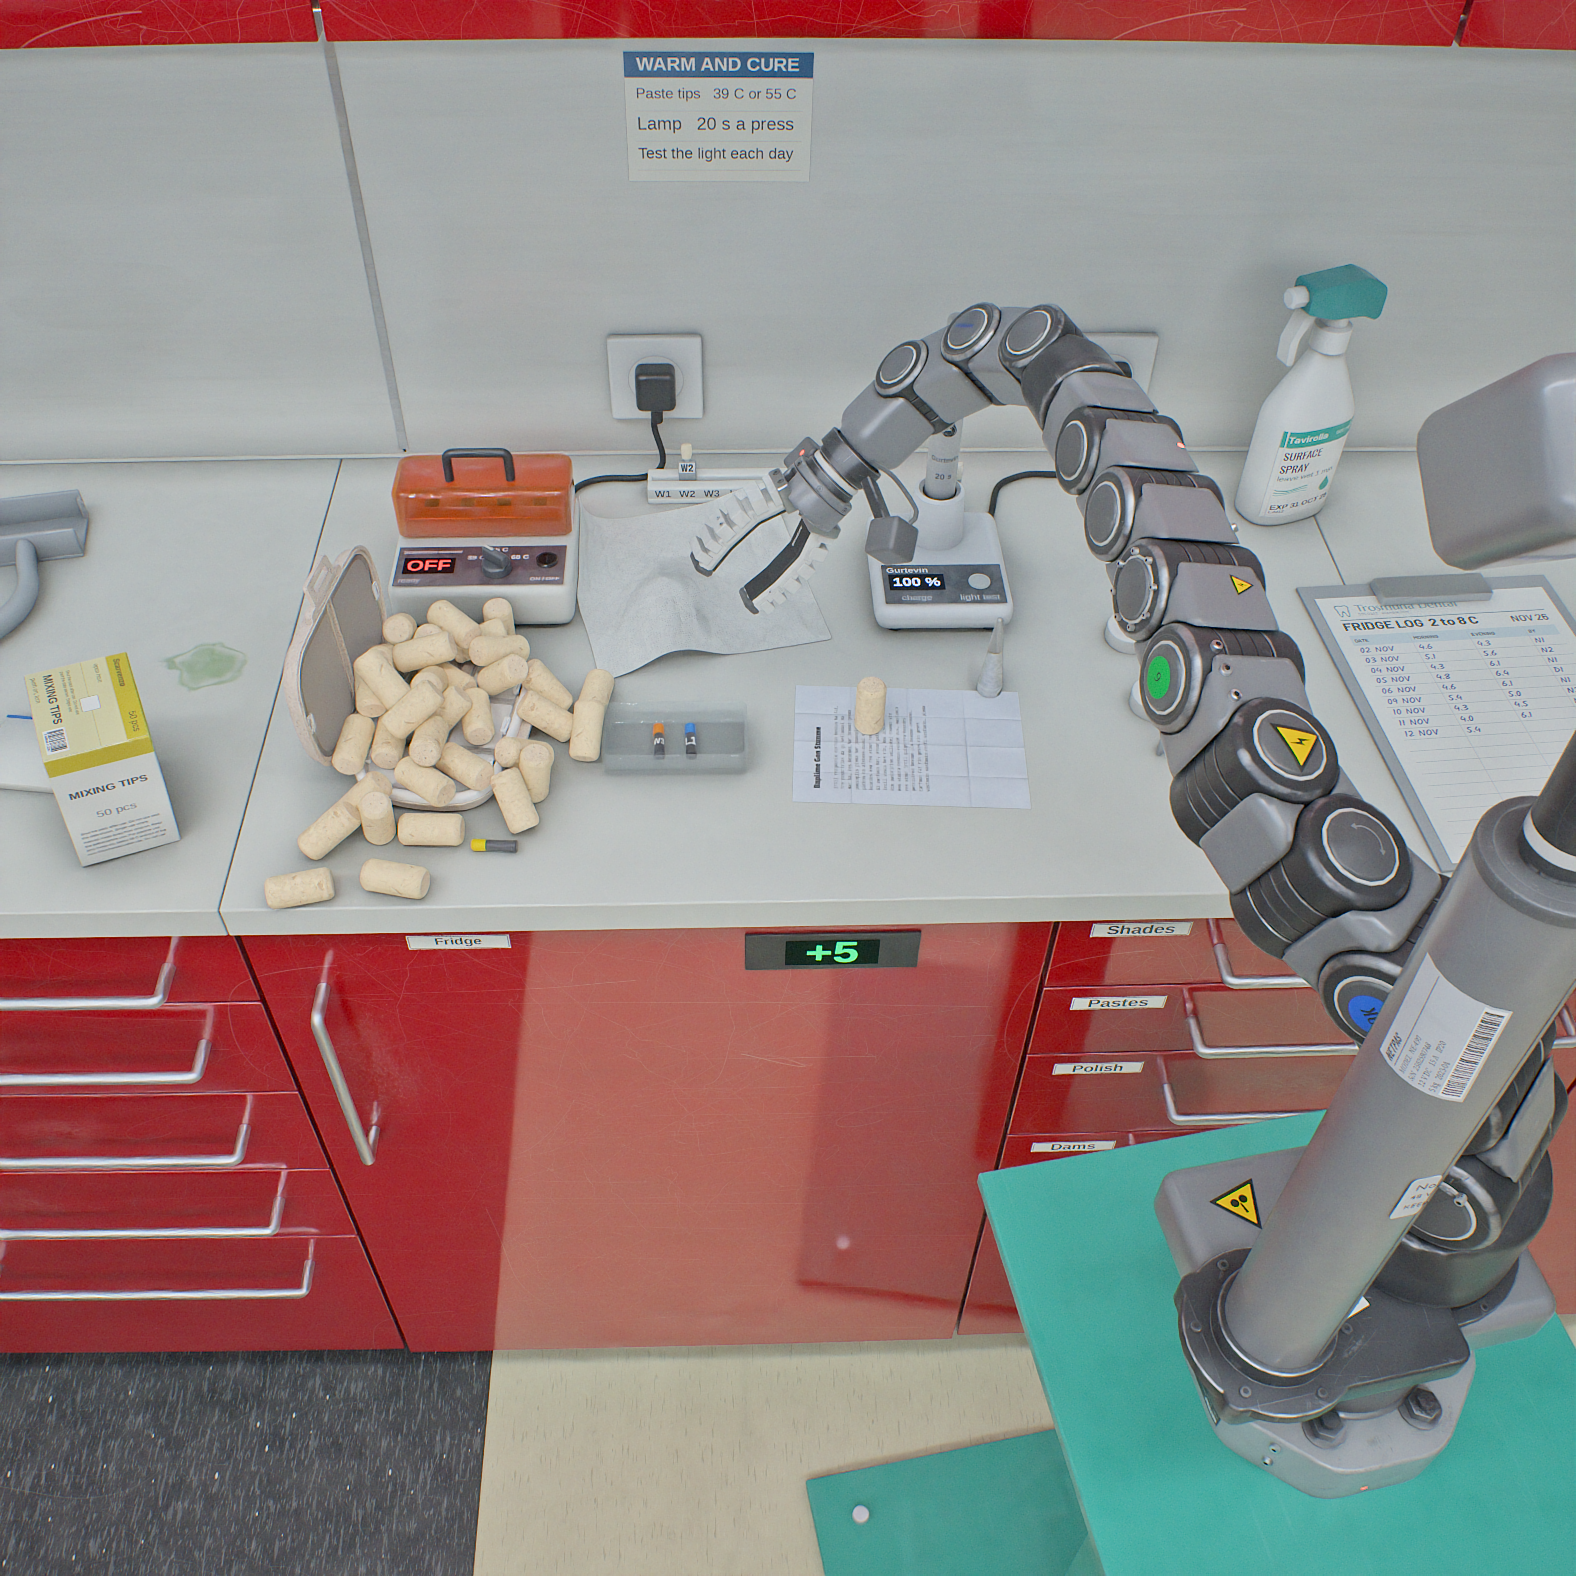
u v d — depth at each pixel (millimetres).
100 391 1369
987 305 950
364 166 1226
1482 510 422
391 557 1329
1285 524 1378
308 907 1065
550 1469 1671
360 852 1100
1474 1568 854
